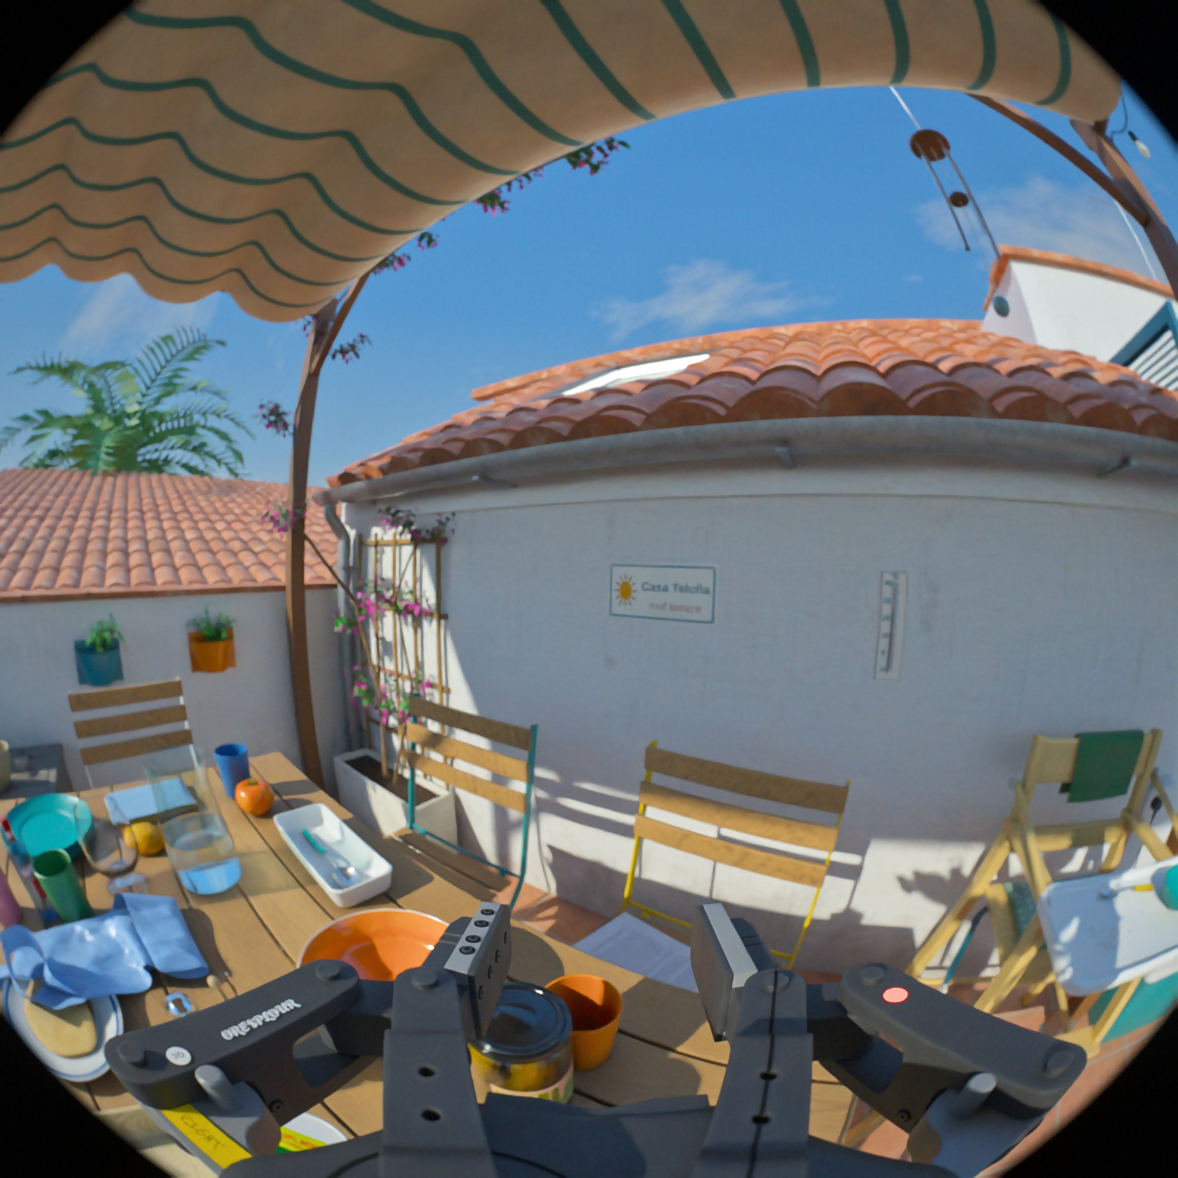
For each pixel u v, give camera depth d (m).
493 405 2.450
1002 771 0.678
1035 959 0.272
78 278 0.567
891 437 0.700
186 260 0.788
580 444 1.044
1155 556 0.439
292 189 0.765
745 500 1.027
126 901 0.229
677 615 1.121
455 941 0.081
